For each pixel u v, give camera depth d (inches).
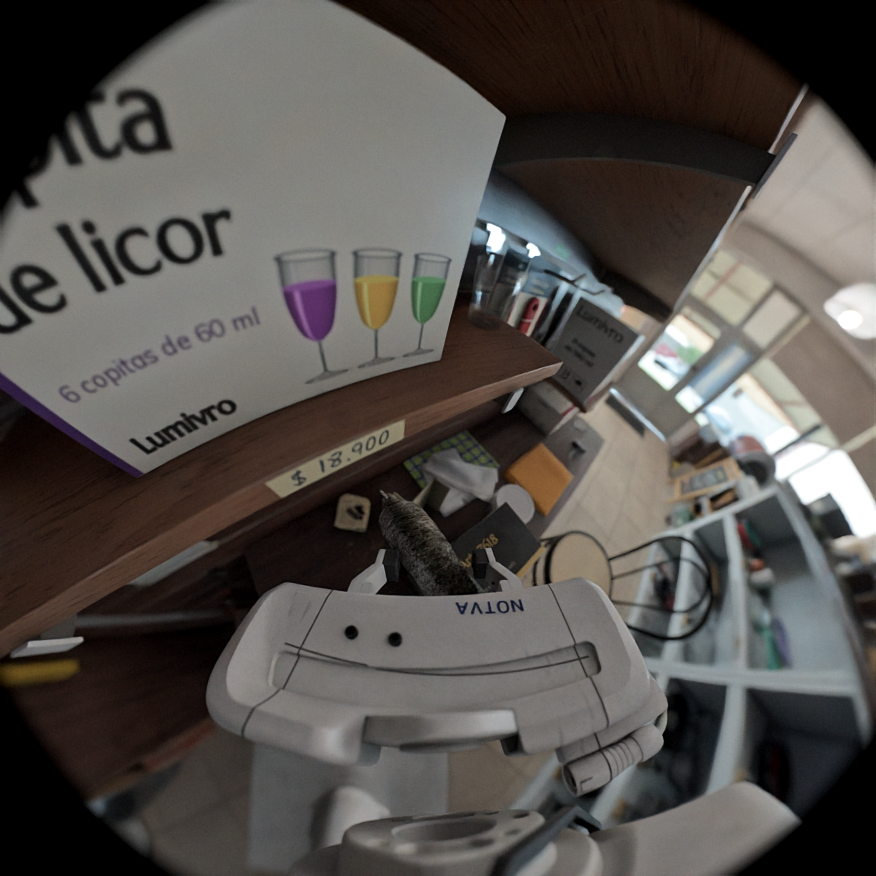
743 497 32.06
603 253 11.71
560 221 9.32
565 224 9.45
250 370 2.18
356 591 3.85
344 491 18.98
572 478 27.60
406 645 2.64
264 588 12.06
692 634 11.44
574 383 20.84
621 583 44.42
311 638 2.42
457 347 5.62
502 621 3.12
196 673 9.90
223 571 12.65
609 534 53.81
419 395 4.01
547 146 2.06
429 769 7.94
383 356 3.75
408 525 6.06
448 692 1.99
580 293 10.30
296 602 3.00
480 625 3.06
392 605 3.38
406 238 2.19
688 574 32.43
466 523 20.45
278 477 2.47
